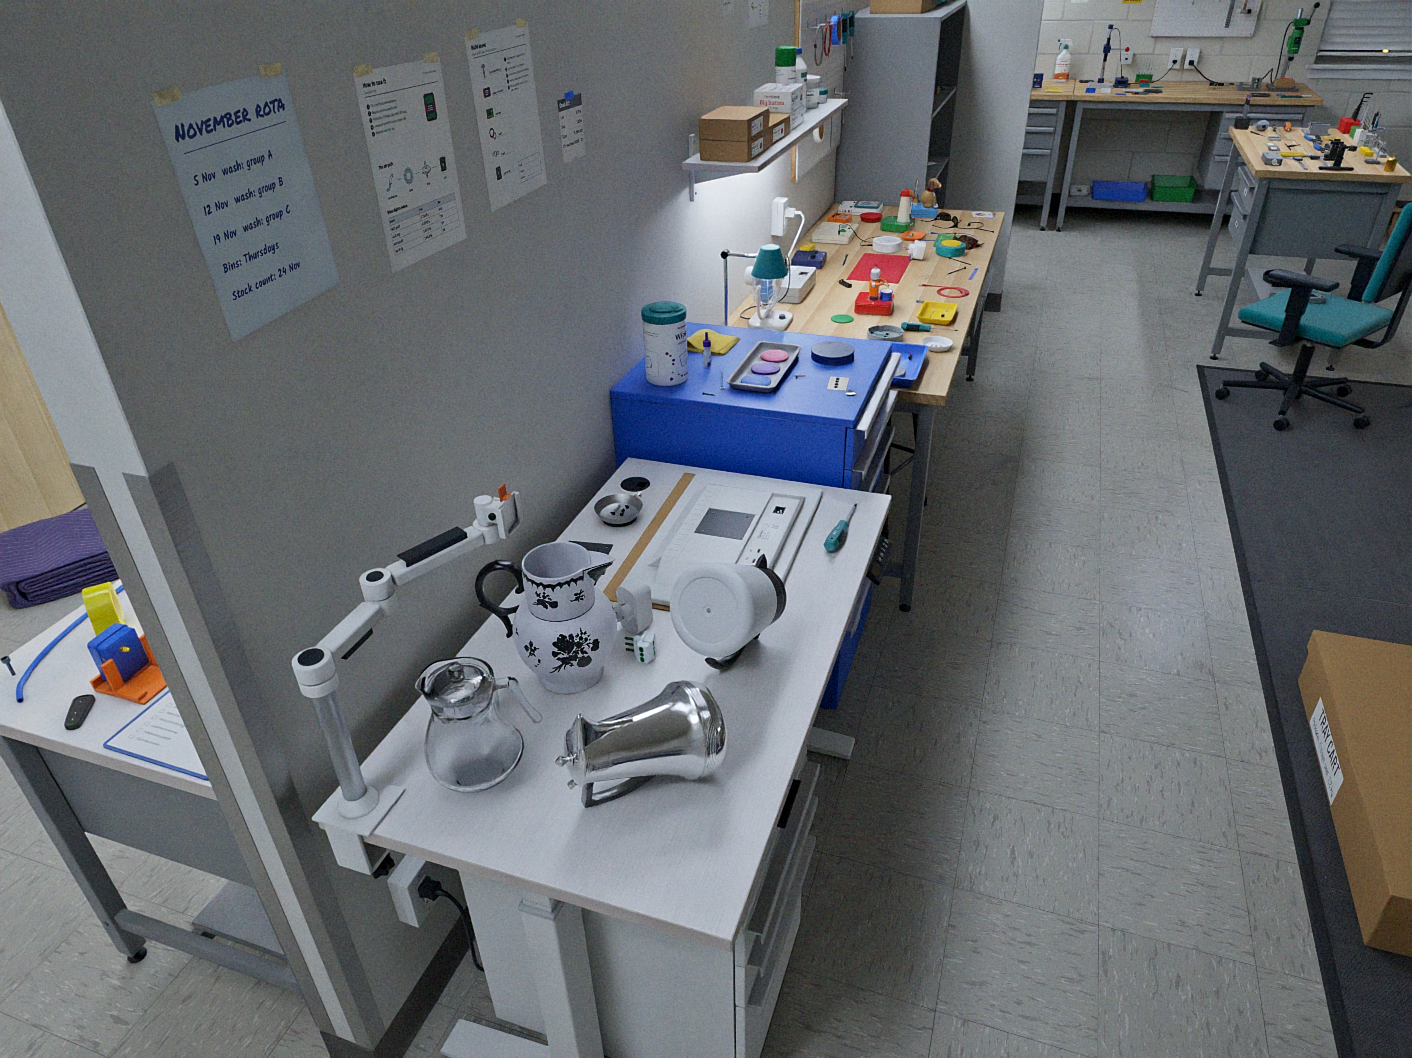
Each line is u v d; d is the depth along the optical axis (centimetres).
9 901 217.8
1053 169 629.7
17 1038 190.4
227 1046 187.7
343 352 138.1
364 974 168.8
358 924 164.8
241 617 127.4
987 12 450.4
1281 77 599.5
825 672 164.9
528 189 179.4
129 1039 189.5
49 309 100.8
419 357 155.6
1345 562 314.3
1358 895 205.5
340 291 135.5
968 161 487.0
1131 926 204.1
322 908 154.2
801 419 215.8
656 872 131.1
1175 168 664.0
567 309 202.1
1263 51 613.6
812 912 209.3
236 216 116.1
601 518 206.3
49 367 105.7
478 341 171.5
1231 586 305.0
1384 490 351.9
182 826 170.1
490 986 182.7
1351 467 367.0
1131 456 379.4
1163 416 408.4
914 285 330.4
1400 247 344.8
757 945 154.7
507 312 179.3
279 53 118.4
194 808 164.9
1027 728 254.6
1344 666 245.8
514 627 157.3
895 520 344.3
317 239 129.6
